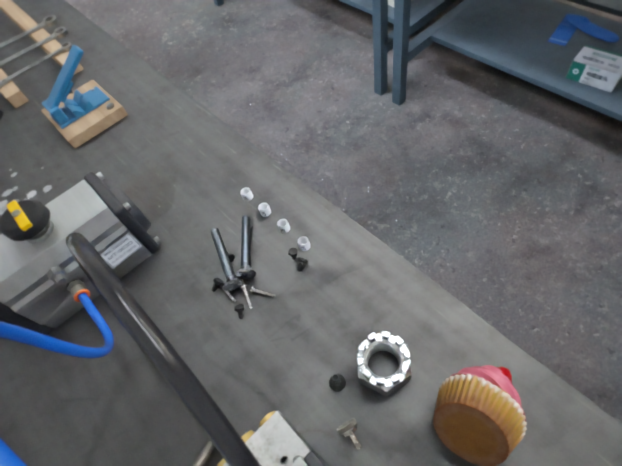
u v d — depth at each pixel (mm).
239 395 386
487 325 390
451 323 395
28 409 405
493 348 378
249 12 2236
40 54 749
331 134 1672
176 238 492
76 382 413
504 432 289
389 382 352
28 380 421
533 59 1426
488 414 292
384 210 1443
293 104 1798
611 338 1126
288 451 290
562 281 1227
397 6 1380
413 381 372
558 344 1135
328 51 1964
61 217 413
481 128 1584
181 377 132
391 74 1818
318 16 2130
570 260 1258
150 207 523
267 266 455
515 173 1453
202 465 351
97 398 402
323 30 2060
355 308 416
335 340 401
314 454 259
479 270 1279
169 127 599
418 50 1571
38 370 425
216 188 525
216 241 457
